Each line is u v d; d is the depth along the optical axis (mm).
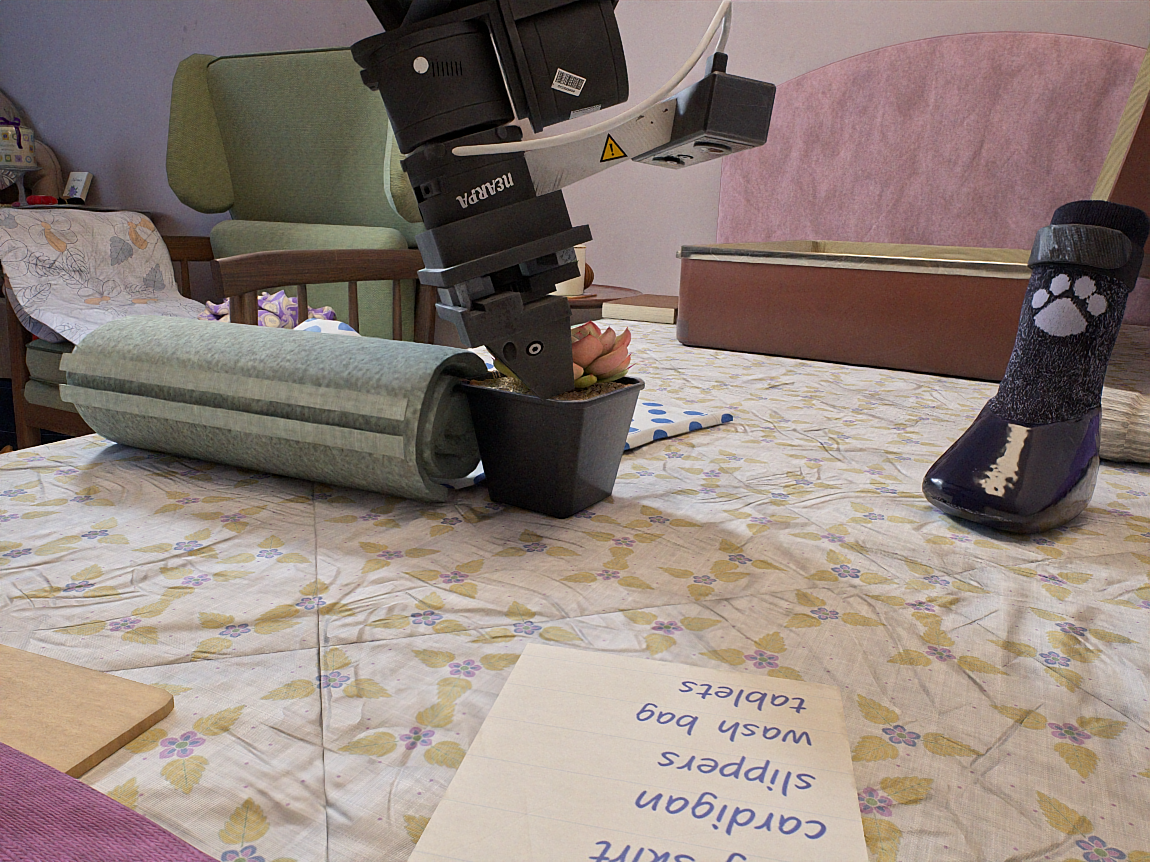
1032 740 247
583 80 372
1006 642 304
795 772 227
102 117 2554
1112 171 1237
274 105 1852
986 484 410
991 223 1456
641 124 399
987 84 1410
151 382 448
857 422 643
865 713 258
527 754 231
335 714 249
